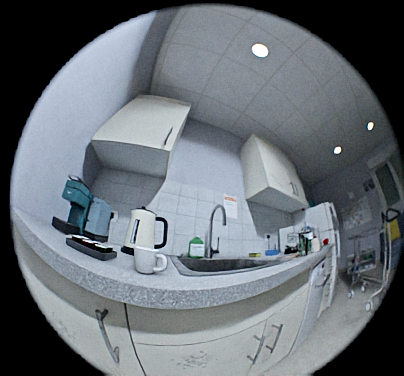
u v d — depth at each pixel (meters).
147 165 0.703
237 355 0.118
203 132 1.288
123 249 0.363
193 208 0.883
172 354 0.087
